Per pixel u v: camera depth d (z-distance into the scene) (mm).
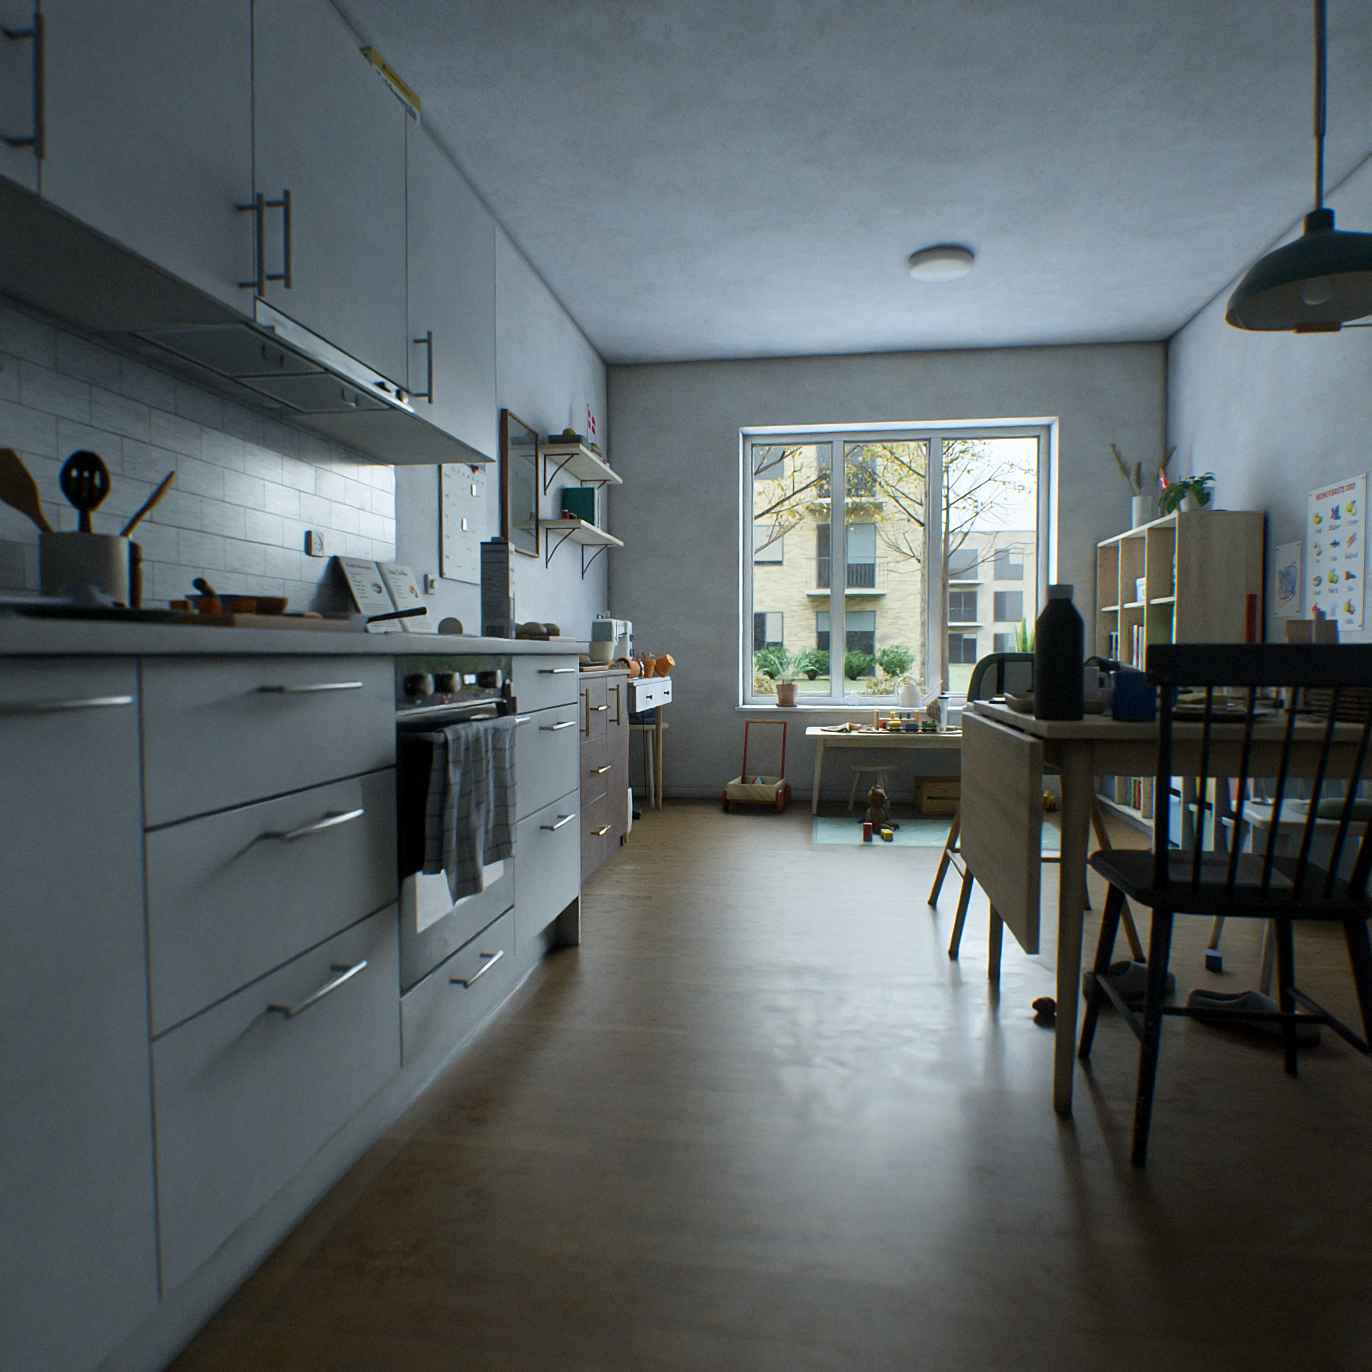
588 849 3503
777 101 2902
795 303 4601
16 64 1107
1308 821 1519
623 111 2956
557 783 2546
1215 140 3106
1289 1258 1318
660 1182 1525
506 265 3819
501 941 2107
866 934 2880
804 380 5430
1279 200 3517
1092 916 3066
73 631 859
